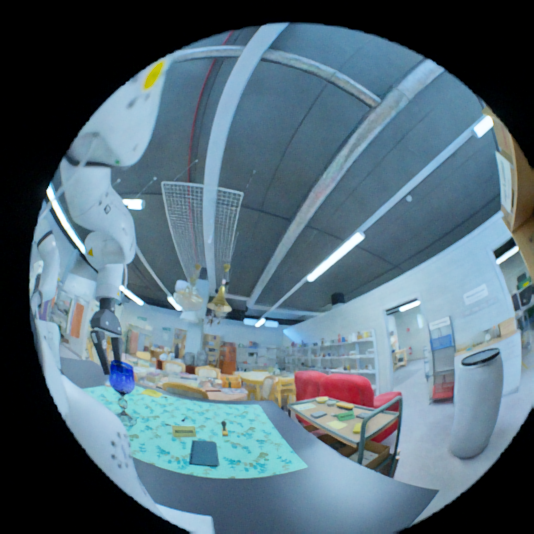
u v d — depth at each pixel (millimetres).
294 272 4327
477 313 1181
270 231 2835
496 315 817
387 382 2531
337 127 1076
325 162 1570
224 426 433
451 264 1747
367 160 1448
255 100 727
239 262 3772
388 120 599
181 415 460
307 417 728
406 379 3272
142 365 1215
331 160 1183
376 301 3389
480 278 1179
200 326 3260
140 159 863
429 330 1997
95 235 103
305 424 1656
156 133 654
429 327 2016
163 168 1213
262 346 7863
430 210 1971
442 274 1923
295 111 909
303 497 111
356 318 3909
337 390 1328
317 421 682
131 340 3003
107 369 101
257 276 4489
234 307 7366
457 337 1460
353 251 3426
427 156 1058
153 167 1112
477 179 824
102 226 85
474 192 1103
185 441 266
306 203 1689
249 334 7826
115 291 177
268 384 1813
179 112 552
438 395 1318
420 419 1065
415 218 2257
